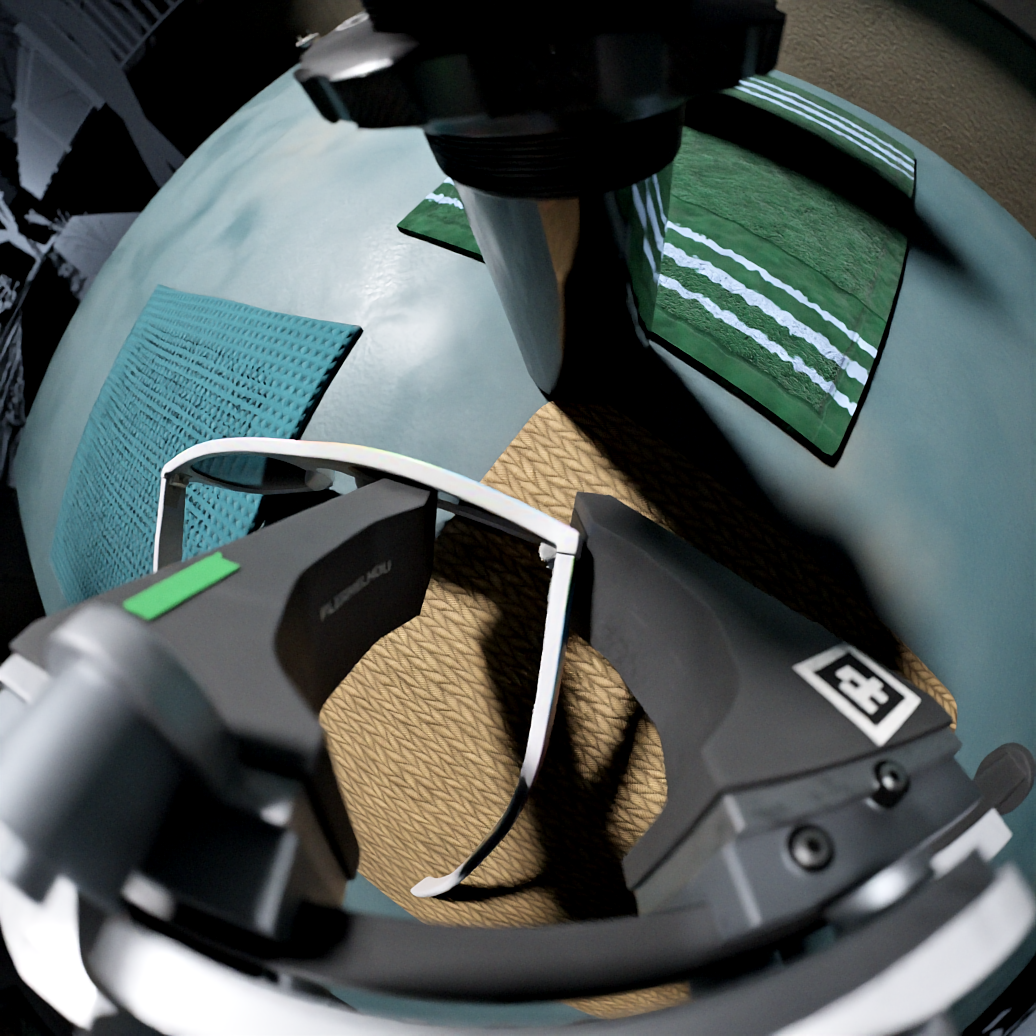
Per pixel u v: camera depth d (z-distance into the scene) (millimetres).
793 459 118
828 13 103
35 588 582
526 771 78
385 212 169
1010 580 90
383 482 87
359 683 129
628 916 99
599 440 127
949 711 87
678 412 128
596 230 57
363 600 69
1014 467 95
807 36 143
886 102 154
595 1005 90
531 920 104
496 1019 97
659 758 108
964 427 104
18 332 2755
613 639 79
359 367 153
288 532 59
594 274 69
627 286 75
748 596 60
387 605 77
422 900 112
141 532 166
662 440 128
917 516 106
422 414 144
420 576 84
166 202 257
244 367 166
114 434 187
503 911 106
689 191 137
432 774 120
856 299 116
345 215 175
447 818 116
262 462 115
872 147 124
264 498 150
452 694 123
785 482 118
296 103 239
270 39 335
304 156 203
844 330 116
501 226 60
